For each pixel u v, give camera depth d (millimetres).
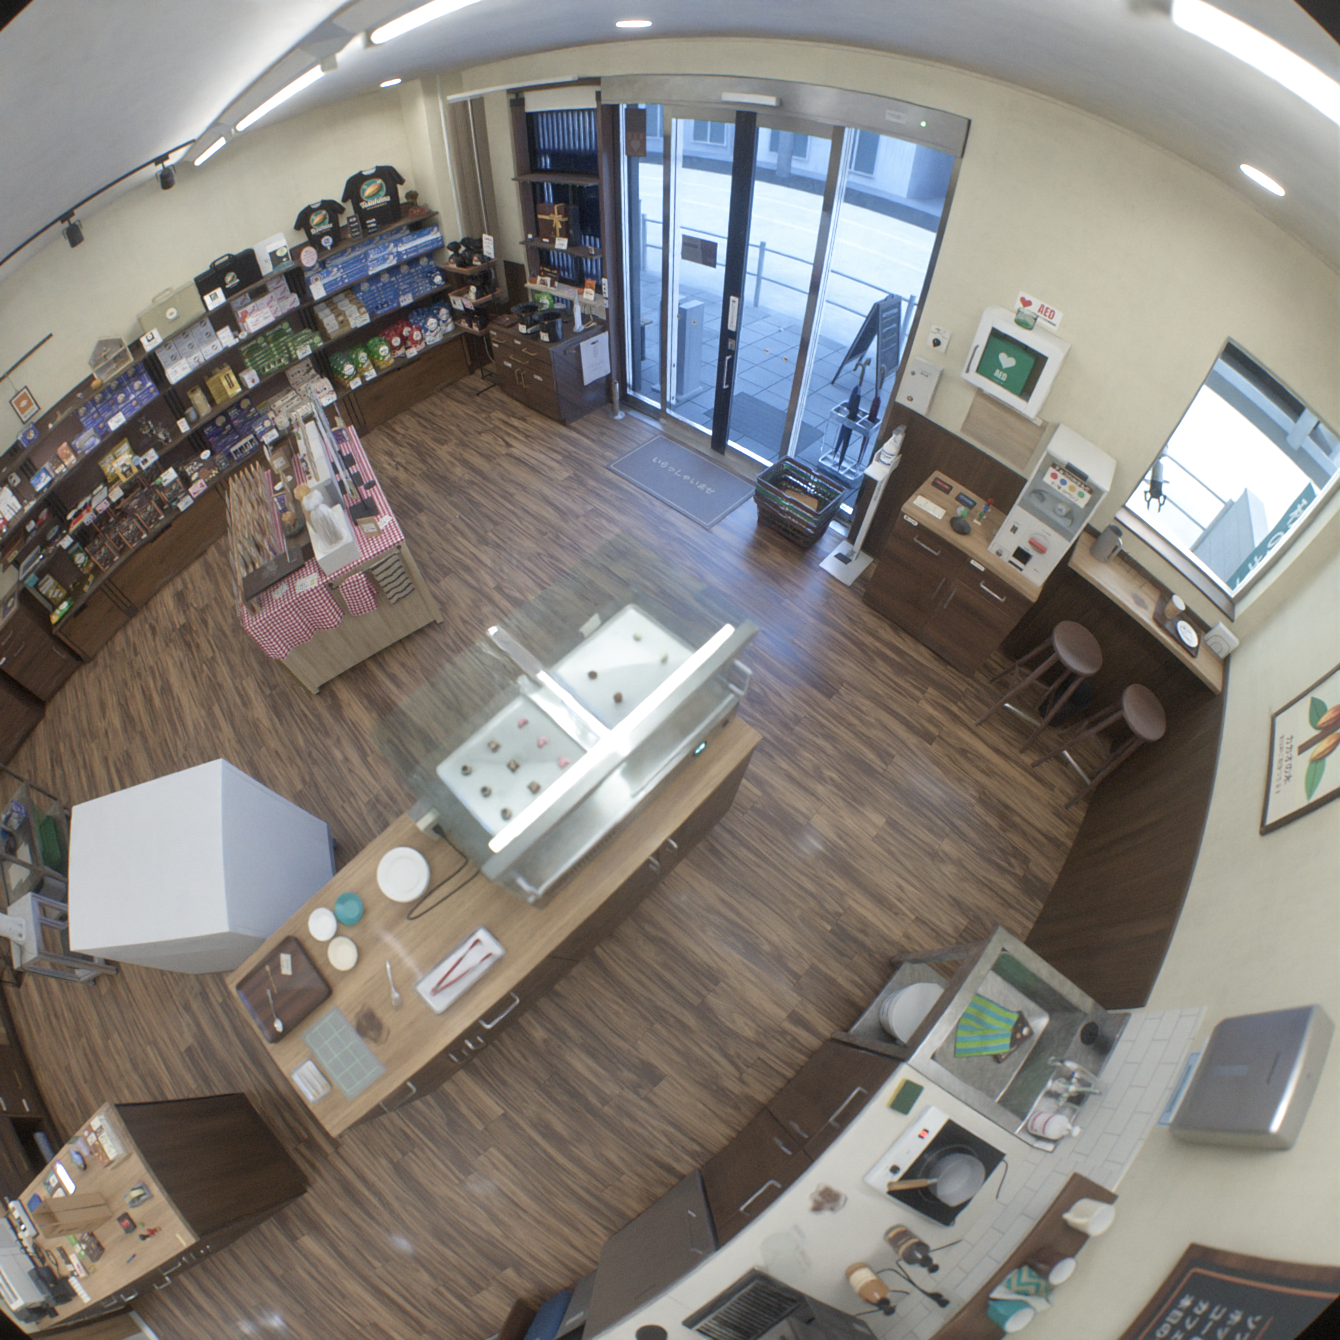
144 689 2722
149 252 1822
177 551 3126
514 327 3478
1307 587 1213
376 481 2592
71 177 434
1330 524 1041
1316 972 502
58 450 1967
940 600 2621
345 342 3560
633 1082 1859
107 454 2449
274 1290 995
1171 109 363
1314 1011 397
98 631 2799
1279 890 791
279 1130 1556
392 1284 1194
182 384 2672
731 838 2410
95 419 2159
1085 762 2564
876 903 2245
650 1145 1710
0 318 1148
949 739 2651
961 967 1404
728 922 2219
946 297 1862
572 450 3743
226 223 2126
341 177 2499
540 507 3440
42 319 1445
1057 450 1719
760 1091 1835
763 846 2391
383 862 1427
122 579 2810
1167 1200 436
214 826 1435
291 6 256
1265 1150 311
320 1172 1479
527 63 1938
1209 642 1768
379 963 1304
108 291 1756
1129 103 491
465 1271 1301
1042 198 1238
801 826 2436
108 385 1990
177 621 3005
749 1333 700
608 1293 978
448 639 2926
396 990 1269
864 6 544
